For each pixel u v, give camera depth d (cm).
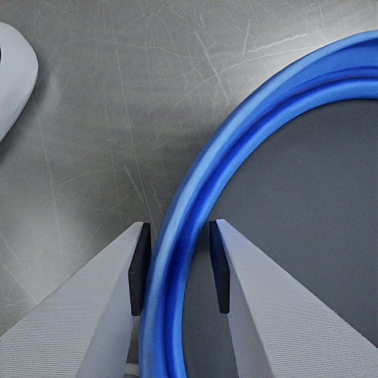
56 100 16.3
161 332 10.1
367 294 11.9
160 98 16.2
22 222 16.6
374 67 11.2
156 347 9.3
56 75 16.2
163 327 10.1
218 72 16.1
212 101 16.2
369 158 12.2
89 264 7.0
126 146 16.3
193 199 10.3
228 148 10.6
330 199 11.8
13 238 16.7
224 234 8.8
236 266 6.7
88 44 16.1
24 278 16.7
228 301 7.5
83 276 6.4
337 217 11.8
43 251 16.7
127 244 8.3
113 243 8.4
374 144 12.3
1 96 13.7
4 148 16.4
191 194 7.9
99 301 5.4
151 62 16.1
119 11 16.0
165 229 7.9
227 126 8.0
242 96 16.1
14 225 16.6
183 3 16.0
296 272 11.5
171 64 16.1
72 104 16.3
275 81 8.2
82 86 16.2
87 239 16.6
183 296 10.4
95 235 16.6
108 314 5.4
